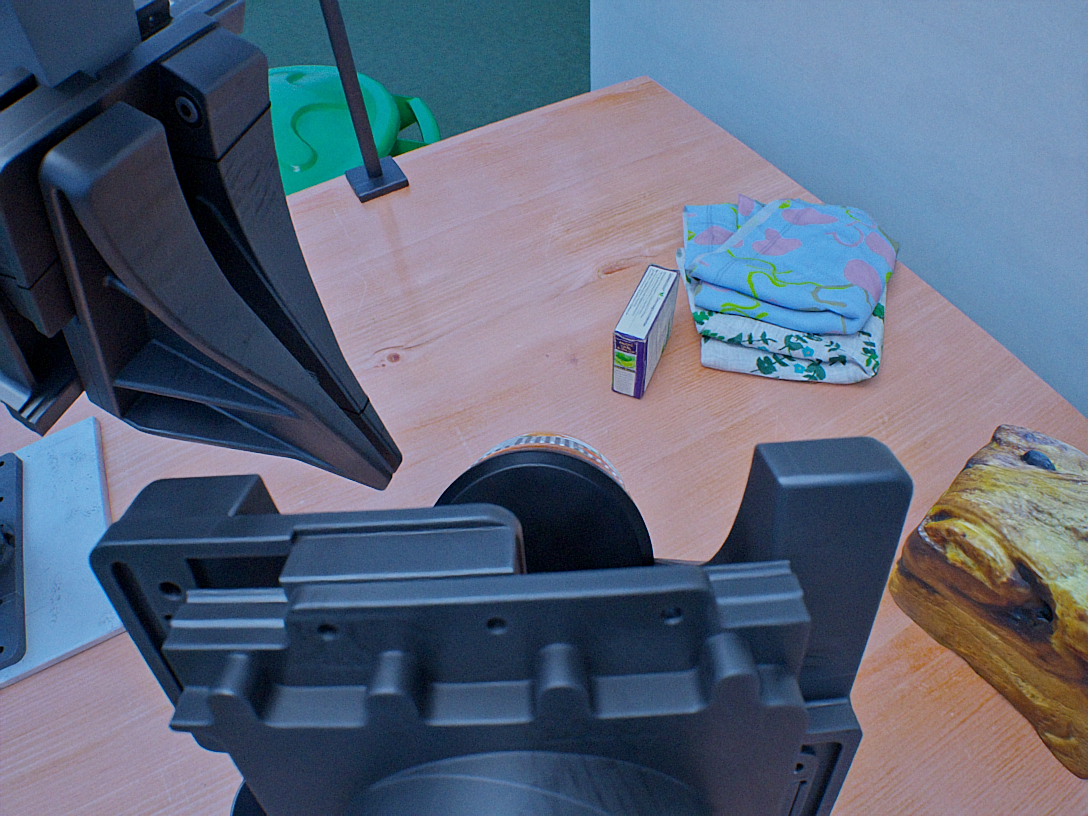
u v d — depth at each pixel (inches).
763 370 21.71
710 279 22.47
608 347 23.24
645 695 3.06
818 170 32.02
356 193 29.26
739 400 21.54
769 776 3.29
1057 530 12.55
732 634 3.02
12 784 15.28
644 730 3.04
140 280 4.76
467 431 21.45
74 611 17.85
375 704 2.92
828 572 3.81
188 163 5.29
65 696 16.75
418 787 3.09
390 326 24.50
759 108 33.85
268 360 6.09
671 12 36.64
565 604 2.90
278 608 3.24
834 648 4.17
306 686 3.20
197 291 5.33
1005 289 25.19
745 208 25.32
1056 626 12.14
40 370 6.29
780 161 34.21
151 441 21.96
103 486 20.58
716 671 2.89
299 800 3.39
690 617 2.95
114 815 14.89
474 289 25.41
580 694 2.89
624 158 30.15
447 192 29.34
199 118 4.82
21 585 18.26
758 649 3.08
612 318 24.06
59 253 4.59
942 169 25.59
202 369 6.68
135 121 4.26
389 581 3.01
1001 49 21.06
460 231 27.60
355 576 3.11
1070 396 24.24
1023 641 13.40
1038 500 13.04
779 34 30.26
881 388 21.48
